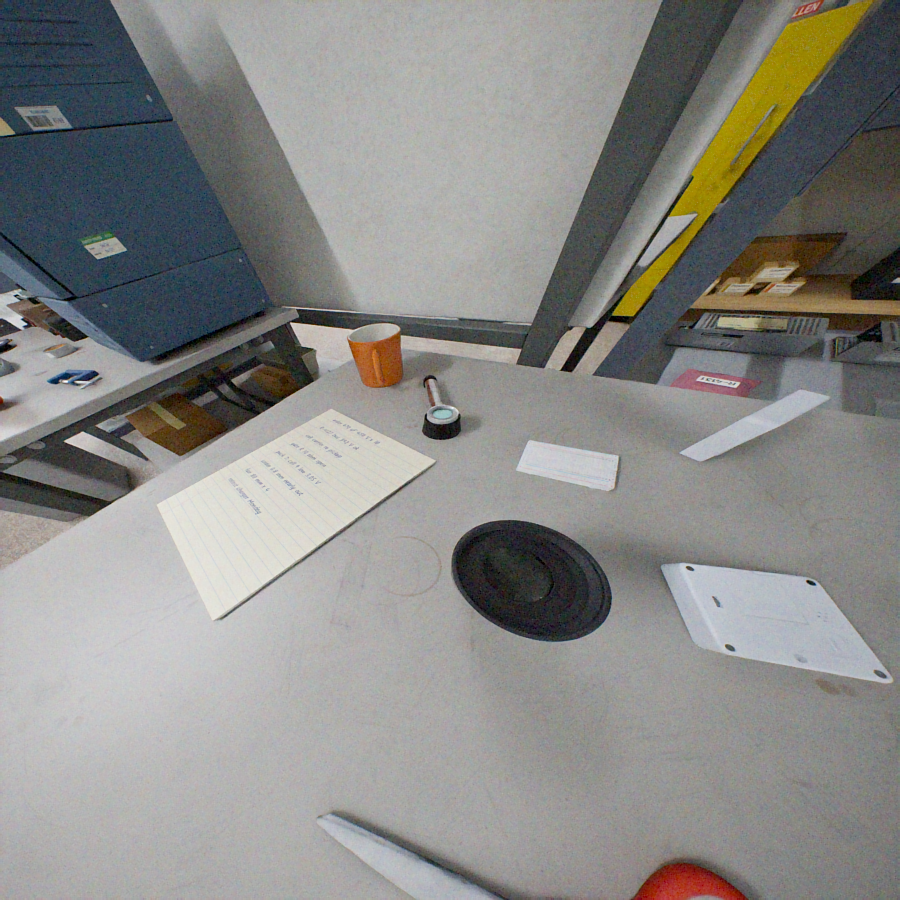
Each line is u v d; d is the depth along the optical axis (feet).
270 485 1.014
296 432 1.215
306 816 0.470
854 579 0.557
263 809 0.484
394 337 1.132
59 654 0.737
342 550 0.801
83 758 0.576
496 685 0.542
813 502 0.668
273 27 0.918
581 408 1.030
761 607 0.508
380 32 0.804
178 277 1.363
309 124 1.091
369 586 0.717
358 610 0.681
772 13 0.528
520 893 0.388
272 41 0.948
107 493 4.457
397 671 0.584
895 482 0.667
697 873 0.363
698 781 0.425
